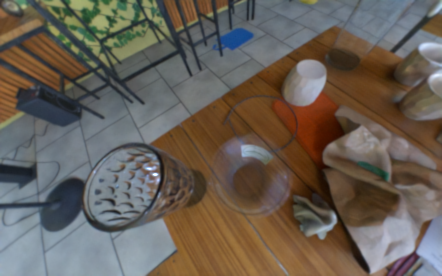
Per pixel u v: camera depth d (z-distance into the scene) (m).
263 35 1.631
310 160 0.262
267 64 1.410
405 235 0.165
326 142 0.272
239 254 0.208
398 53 1.383
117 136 1.154
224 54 1.521
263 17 1.809
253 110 0.318
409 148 0.242
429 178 0.196
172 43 1.182
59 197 0.916
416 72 0.289
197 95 1.289
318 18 1.729
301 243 0.209
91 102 1.348
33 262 0.796
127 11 1.342
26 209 0.938
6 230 0.882
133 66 1.542
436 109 0.239
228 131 0.299
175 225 0.230
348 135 0.211
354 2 1.869
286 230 0.218
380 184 0.185
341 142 0.222
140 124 1.191
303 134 0.282
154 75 1.450
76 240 0.841
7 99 1.189
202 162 0.273
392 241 0.168
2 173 0.878
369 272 0.172
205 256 0.210
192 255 0.211
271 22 1.745
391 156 0.249
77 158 1.090
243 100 0.328
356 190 0.211
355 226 0.178
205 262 0.206
